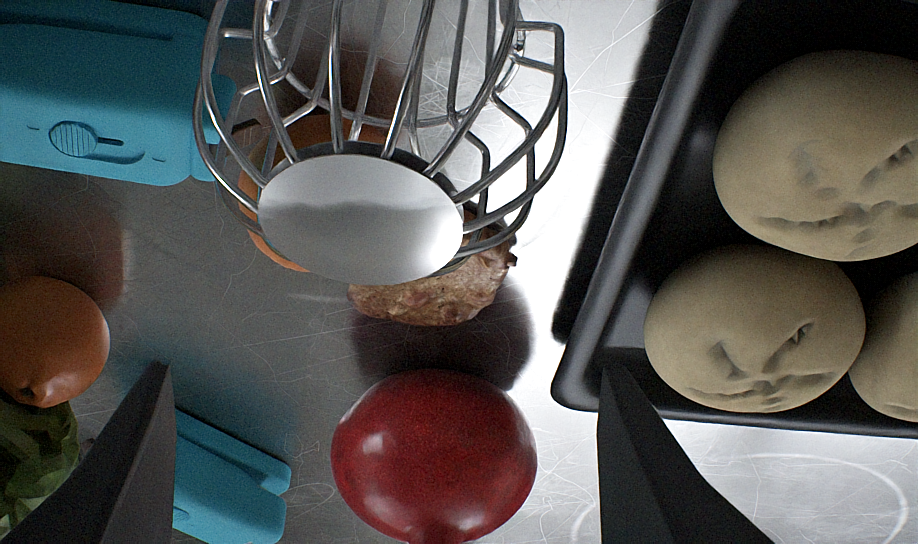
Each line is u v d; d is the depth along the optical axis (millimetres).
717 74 378
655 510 128
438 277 463
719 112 393
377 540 689
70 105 341
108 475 127
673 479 131
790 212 377
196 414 577
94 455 131
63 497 123
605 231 450
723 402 456
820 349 431
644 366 517
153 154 358
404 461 482
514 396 550
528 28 296
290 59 322
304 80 393
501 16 299
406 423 484
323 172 257
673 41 372
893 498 628
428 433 482
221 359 535
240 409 571
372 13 368
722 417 521
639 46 375
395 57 383
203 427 579
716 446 582
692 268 438
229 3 367
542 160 420
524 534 673
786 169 363
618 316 489
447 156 256
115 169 364
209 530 581
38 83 338
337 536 687
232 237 463
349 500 508
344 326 509
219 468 575
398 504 489
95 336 479
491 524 507
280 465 608
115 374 551
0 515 462
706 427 567
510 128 408
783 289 423
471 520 496
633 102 395
